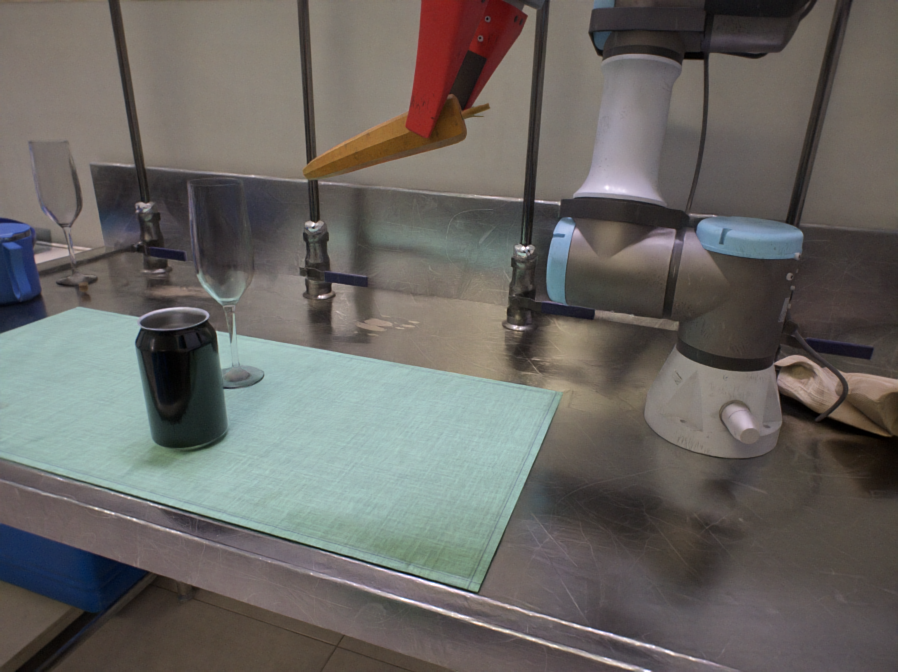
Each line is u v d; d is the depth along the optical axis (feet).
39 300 3.017
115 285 3.267
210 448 1.862
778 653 1.253
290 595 1.418
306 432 1.963
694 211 2.806
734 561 1.495
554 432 2.026
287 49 3.172
